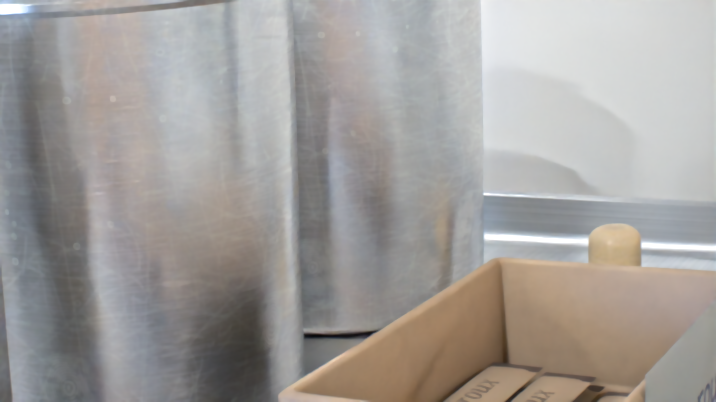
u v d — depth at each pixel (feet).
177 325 1.405
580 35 2.354
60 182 1.374
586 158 2.377
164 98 1.373
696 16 2.253
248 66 1.423
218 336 1.426
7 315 1.421
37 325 1.406
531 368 1.515
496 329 1.561
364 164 1.775
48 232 1.385
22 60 1.363
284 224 1.491
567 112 2.383
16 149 1.380
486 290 1.535
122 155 1.370
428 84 1.791
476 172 1.886
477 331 1.518
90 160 1.368
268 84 1.449
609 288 1.506
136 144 1.371
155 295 1.395
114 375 1.400
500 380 1.466
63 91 1.360
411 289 1.813
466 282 1.496
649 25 2.294
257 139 1.441
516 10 2.404
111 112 1.363
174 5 1.362
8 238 1.402
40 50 1.356
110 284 1.387
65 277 1.389
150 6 1.352
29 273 1.399
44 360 1.411
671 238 2.076
